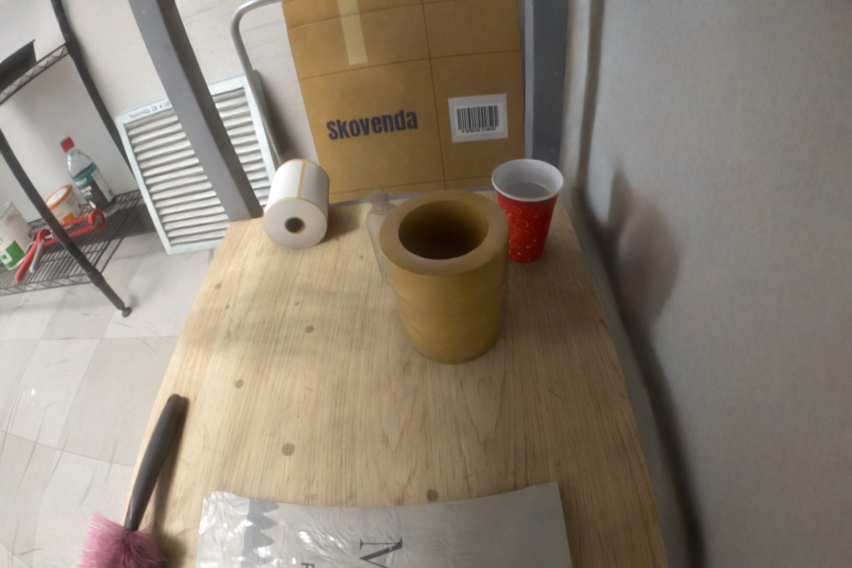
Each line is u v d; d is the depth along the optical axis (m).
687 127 0.295
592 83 0.502
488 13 0.659
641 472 0.310
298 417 0.396
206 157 0.556
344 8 0.666
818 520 0.138
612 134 0.467
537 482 0.323
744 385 0.244
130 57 0.731
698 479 0.301
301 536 0.301
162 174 0.905
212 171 0.575
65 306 0.957
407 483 0.339
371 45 0.703
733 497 0.242
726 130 0.241
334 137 0.821
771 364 0.213
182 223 0.974
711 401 0.290
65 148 0.776
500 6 0.650
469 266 0.307
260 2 0.511
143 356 0.793
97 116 0.831
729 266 0.262
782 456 0.191
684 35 0.263
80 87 0.762
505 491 0.322
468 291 0.321
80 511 0.548
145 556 0.274
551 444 0.344
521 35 0.741
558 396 0.374
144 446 0.386
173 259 1.010
